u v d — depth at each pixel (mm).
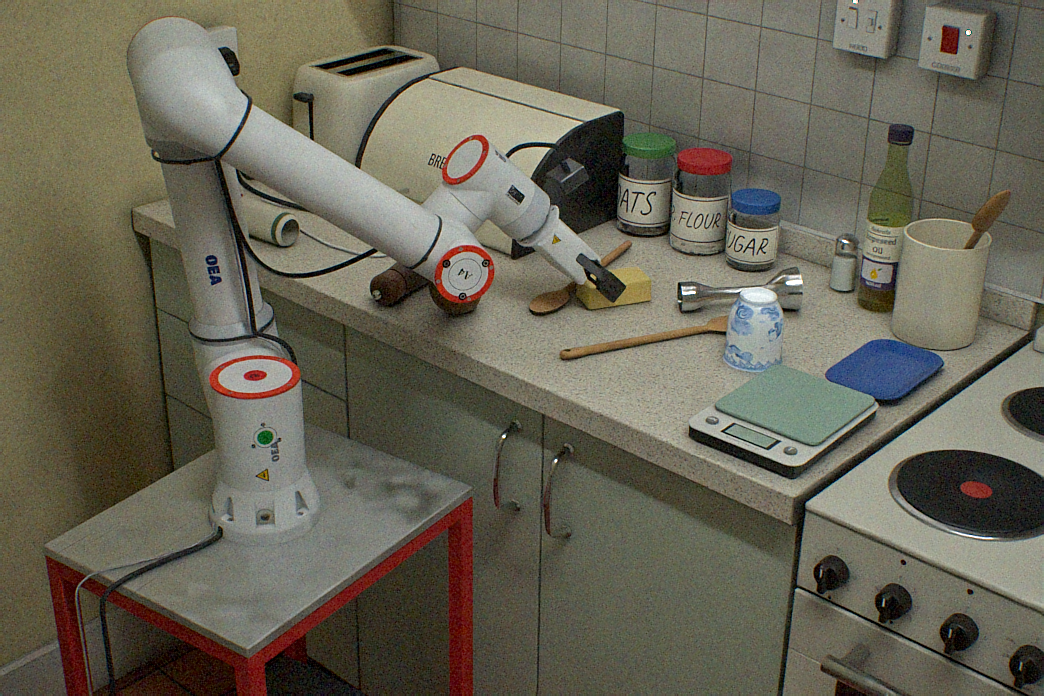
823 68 2182
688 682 1939
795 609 1750
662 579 1909
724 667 1883
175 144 1819
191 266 1921
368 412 2233
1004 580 1556
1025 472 1740
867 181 2193
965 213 2100
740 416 1794
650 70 2404
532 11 2537
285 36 2608
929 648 1654
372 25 2753
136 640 2773
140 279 2539
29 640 2606
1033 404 1891
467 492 2049
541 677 2153
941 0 2020
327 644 2537
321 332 2248
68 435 2529
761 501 1720
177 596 1819
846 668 1653
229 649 1755
